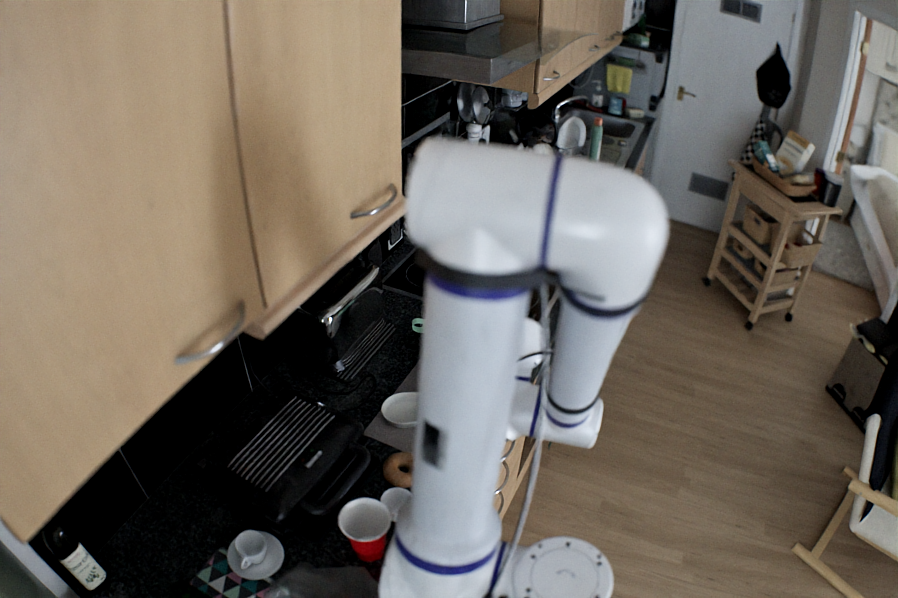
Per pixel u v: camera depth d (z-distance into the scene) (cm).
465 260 58.0
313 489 105.6
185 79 55.7
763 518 203.4
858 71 250.2
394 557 81.7
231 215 70.8
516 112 263.6
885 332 230.5
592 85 335.5
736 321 312.5
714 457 232.5
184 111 57.4
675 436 243.5
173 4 49.6
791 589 173.6
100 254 52.5
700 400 261.4
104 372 56.9
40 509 49.7
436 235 58.6
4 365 43.2
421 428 70.4
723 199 381.1
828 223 425.7
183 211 62.5
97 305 53.9
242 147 68.7
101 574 87.7
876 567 172.1
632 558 194.6
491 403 65.8
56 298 48.2
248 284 78.3
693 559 191.6
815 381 269.8
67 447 53.1
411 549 76.3
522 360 104.3
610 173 53.8
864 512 156.2
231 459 107.1
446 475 70.1
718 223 393.5
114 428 60.0
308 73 75.3
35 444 48.4
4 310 42.1
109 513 98.1
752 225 297.0
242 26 60.4
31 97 38.3
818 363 281.7
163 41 50.6
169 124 56.0
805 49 288.0
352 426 116.9
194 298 68.6
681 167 384.8
